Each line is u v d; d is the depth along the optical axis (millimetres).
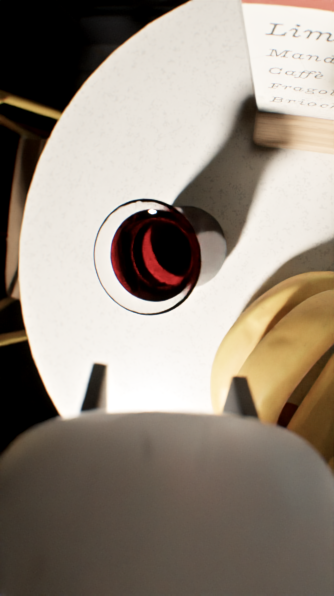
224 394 206
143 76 220
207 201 229
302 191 227
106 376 71
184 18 214
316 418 153
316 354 173
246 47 216
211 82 220
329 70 136
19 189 499
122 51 217
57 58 917
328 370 163
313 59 128
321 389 158
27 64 918
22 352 1030
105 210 230
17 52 913
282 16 98
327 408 152
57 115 445
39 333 242
